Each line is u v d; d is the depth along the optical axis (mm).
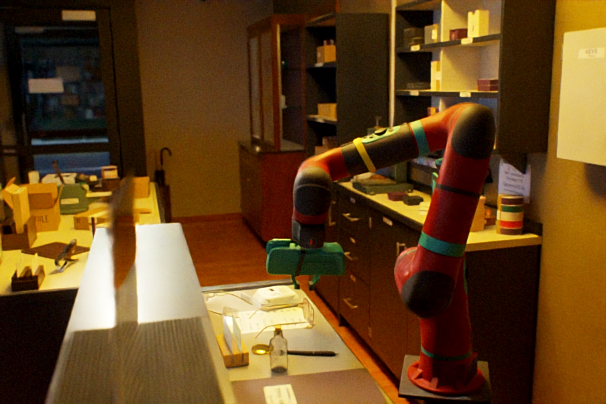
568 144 1951
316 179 1426
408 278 1436
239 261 5179
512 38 2090
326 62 3616
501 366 2334
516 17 2079
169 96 6272
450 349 1609
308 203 1434
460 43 2352
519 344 2337
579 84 1883
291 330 1556
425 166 2908
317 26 3994
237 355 1361
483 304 2261
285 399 1170
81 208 2856
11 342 1776
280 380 1246
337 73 3445
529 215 2341
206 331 1008
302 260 1504
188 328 1014
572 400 2172
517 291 2289
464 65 2559
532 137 2182
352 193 3278
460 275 1602
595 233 2002
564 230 2150
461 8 2509
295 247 1531
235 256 5331
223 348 1388
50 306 1786
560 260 2182
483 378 1662
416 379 1664
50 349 1809
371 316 3170
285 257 1511
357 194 3202
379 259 3003
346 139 3531
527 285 2296
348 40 3426
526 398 2394
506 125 2147
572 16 2035
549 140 2195
